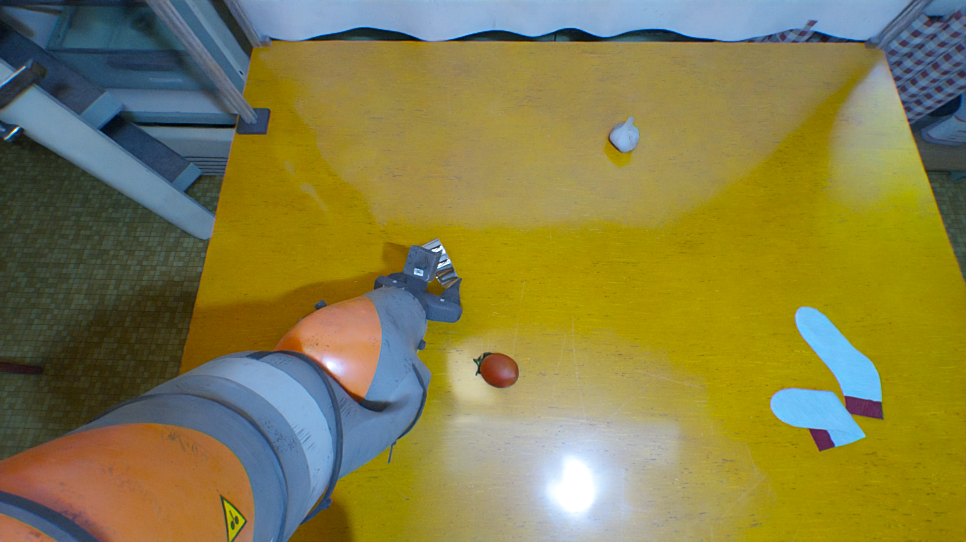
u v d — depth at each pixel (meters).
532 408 0.741
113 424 0.195
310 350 0.422
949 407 0.738
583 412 0.739
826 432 0.725
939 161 1.672
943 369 0.758
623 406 0.741
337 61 0.974
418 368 0.491
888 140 0.903
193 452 0.199
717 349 0.771
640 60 0.971
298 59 0.976
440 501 0.698
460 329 0.784
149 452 0.180
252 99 0.943
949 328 0.780
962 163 1.669
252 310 0.797
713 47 0.981
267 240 0.840
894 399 0.743
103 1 1.162
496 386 0.711
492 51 0.980
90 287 1.645
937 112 1.589
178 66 1.341
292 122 0.924
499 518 0.690
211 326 0.788
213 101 1.470
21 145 1.842
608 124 0.918
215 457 0.208
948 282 0.807
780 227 0.843
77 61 1.368
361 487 0.704
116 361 1.559
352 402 0.362
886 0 0.895
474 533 0.683
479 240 0.838
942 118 1.519
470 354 0.770
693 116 0.924
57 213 1.742
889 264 0.818
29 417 1.500
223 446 0.219
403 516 0.691
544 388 0.751
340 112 0.931
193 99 1.473
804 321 0.783
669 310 0.793
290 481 0.262
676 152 0.896
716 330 0.781
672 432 0.728
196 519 0.172
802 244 0.832
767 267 0.818
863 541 0.677
